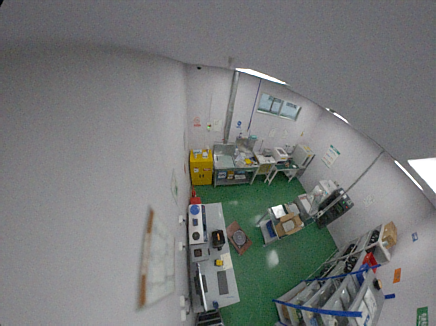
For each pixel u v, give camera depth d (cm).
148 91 45.2
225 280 118.2
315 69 16.6
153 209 52.6
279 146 346.6
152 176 56.2
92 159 16.7
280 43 12.7
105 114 20.0
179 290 71.3
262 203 308.6
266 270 186.9
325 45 7.3
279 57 20.4
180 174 148.9
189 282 119.8
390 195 108.4
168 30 13.3
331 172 273.1
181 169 158.4
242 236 217.4
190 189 285.2
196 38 18.9
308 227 269.0
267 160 309.2
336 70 11.2
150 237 44.0
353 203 195.6
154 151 59.7
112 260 18.3
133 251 29.2
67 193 9.6
